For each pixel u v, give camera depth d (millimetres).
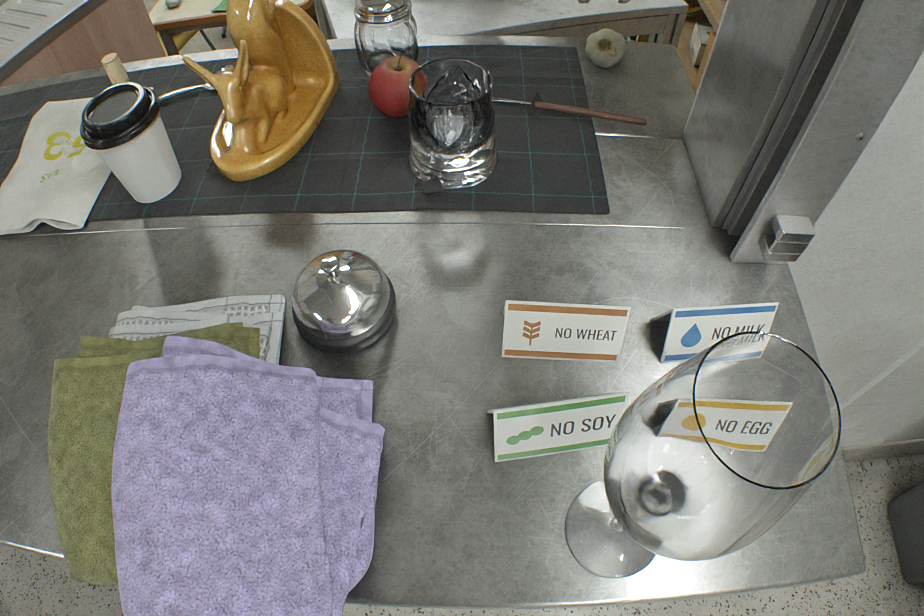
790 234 410
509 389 420
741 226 483
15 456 387
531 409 361
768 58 370
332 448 375
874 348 710
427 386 422
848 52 285
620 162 545
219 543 302
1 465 382
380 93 543
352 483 362
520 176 534
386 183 532
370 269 431
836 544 344
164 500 298
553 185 527
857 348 710
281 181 537
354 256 436
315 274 421
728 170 457
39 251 504
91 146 447
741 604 1102
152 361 337
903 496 1127
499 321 451
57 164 571
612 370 426
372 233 501
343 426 385
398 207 515
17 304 469
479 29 779
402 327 449
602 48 611
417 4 824
